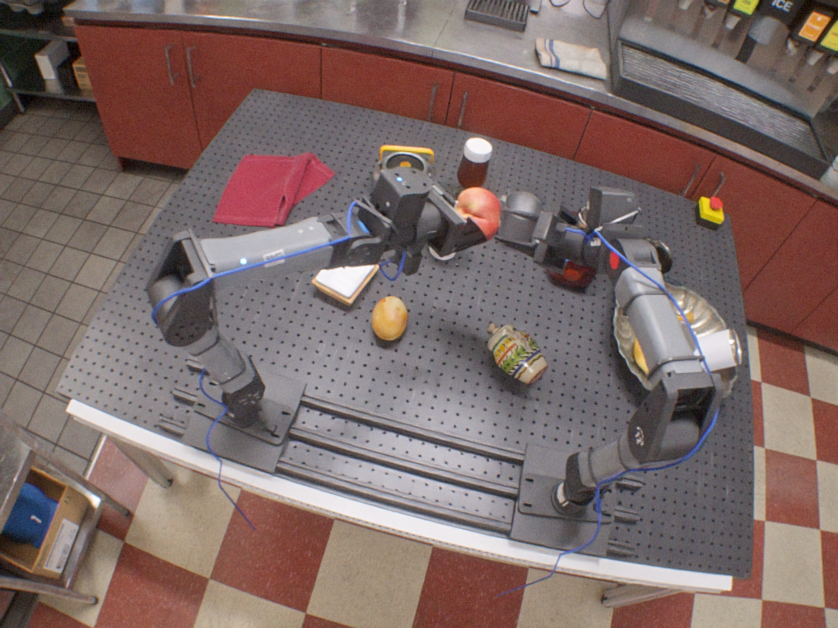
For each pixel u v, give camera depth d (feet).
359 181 4.562
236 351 2.810
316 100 5.122
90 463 5.191
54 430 5.304
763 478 5.967
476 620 4.888
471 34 5.079
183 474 5.314
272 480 3.186
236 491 5.307
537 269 4.265
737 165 4.973
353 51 5.119
